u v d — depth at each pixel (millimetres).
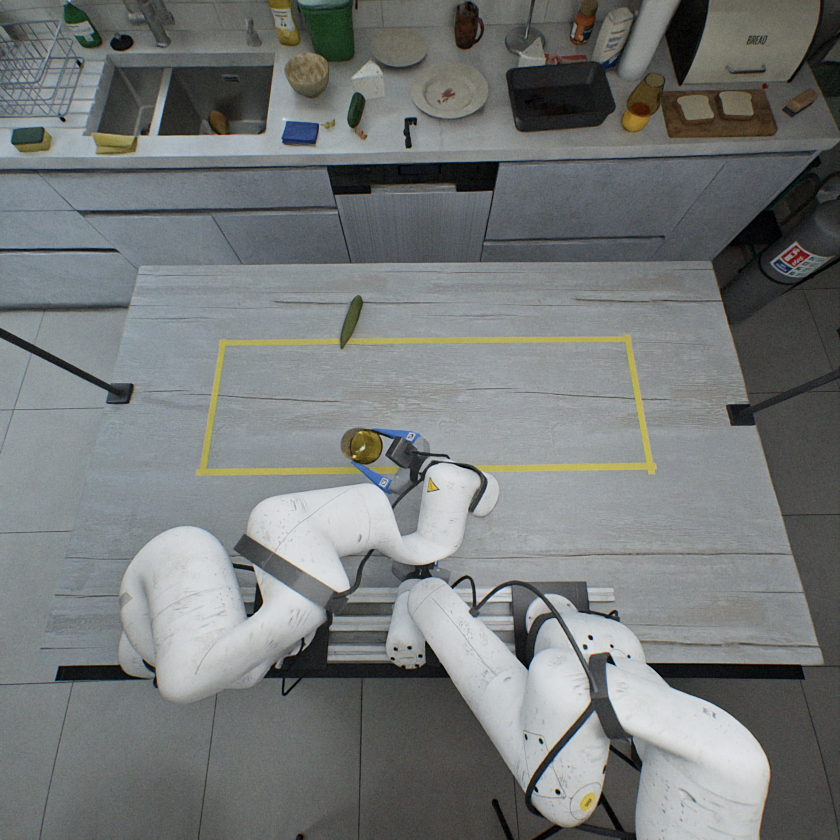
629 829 1477
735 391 1107
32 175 1370
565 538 991
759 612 937
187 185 1410
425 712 1590
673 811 332
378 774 1530
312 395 1112
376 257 1776
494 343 1158
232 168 1369
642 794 362
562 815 363
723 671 903
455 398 1106
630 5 1433
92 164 1312
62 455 1925
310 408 1101
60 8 1407
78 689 1626
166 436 1079
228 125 1604
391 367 1137
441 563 975
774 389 2002
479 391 1112
